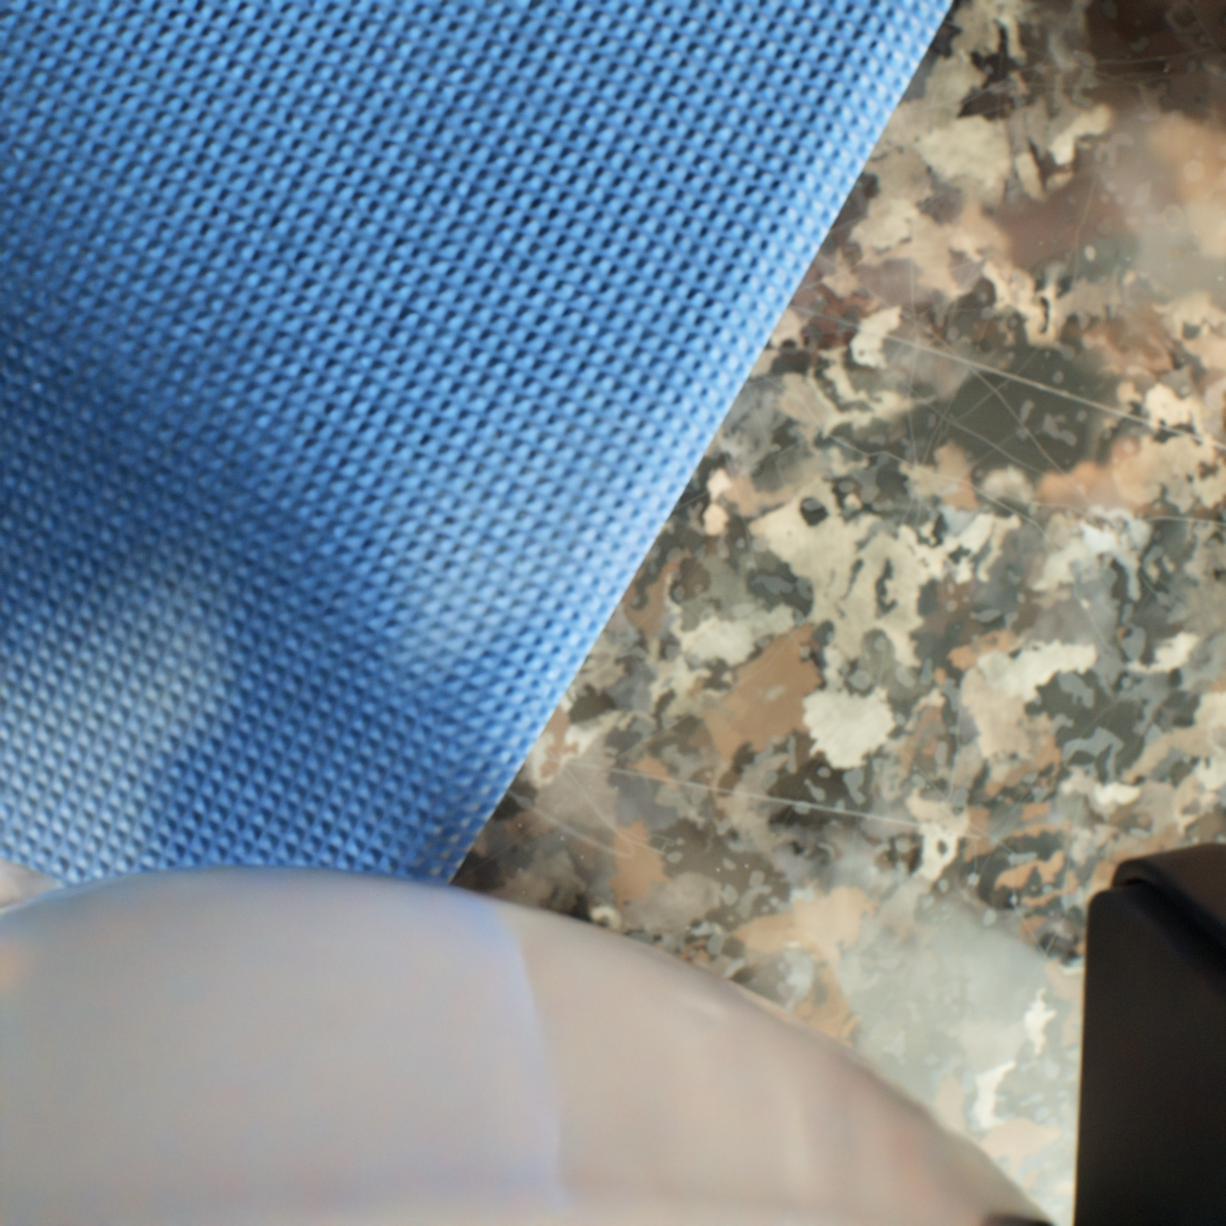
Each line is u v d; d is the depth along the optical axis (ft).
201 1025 0.174
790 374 0.319
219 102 0.313
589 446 0.313
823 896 0.331
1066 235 0.312
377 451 0.316
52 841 0.331
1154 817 0.325
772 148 0.304
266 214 0.315
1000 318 0.315
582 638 0.317
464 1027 0.178
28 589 0.327
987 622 0.322
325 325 0.315
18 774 0.330
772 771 0.329
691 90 0.303
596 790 0.331
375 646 0.320
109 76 0.314
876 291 0.316
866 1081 0.204
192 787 0.326
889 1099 0.202
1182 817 0.324
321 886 0.220
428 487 0.316
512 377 0.312
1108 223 0.311
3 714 0.330
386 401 0.315
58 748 0.329
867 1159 0.172
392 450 0.315
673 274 0.308
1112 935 0.198
